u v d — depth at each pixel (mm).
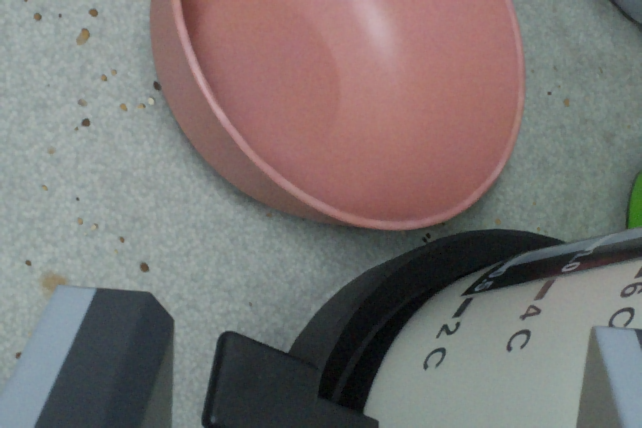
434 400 425
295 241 490
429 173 484
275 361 424
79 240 449
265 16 495
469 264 502
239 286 474
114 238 455
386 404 439
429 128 497
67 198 450
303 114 493
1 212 438
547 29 577
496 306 433
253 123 481
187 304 463
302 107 493
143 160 467
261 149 481
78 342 120
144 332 124
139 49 477
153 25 443
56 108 456
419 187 479
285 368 425
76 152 455
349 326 465
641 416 115
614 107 585
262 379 420
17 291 434
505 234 506
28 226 441
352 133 499
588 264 420
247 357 419
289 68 495
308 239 493
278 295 481
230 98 479
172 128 476
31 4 460
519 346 412
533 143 558
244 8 491
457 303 450
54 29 462
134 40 476
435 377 429
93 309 126
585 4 591
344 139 497
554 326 407
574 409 387
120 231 457
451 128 493
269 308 478
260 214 485
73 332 122
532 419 396
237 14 489
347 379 468
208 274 469
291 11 501
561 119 568
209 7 483
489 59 493
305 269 489
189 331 461
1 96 447
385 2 507
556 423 390
